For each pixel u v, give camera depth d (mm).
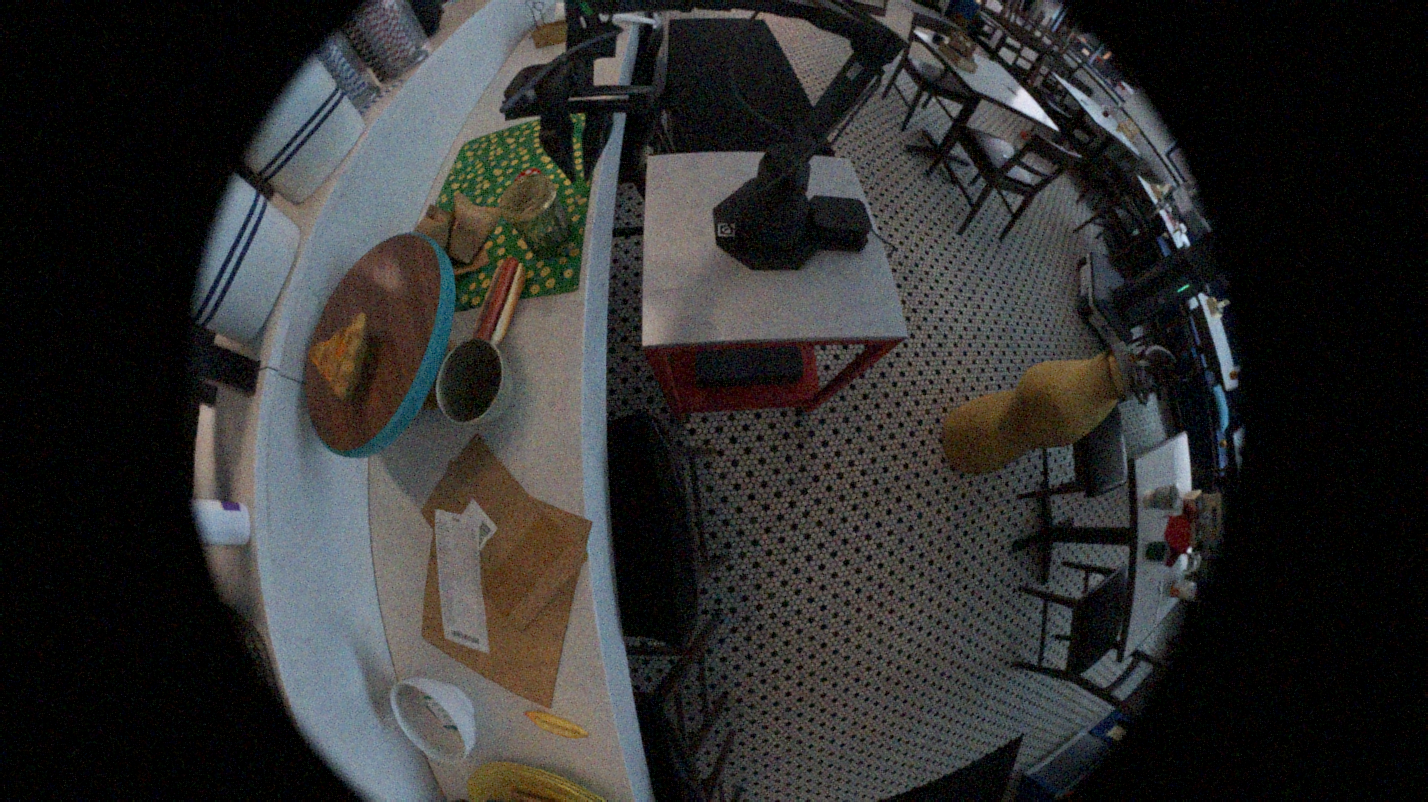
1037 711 994
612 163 607
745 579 1232
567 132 308
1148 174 1121
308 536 251
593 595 377
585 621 368
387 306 284
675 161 701
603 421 532
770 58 1968
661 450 507
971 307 1497
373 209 373
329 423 255
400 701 263
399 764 223
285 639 158
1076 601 819
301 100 151
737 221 617
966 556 1240
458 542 375
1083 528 982
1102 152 1730
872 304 628
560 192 500
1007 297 1525
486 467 399
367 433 254
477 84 565
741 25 2152
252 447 183
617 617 467
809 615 1200
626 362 1401
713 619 1110
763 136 1704
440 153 518
